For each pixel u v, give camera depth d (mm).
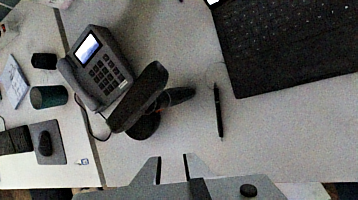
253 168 463
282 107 418
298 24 377
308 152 405
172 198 77
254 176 86
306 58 378
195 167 124
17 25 860
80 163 779
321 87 382
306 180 413
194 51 497
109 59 583
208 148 511
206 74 489
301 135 408
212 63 478
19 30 879
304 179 415
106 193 85
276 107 423
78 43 606
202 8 474
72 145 795
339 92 369
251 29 419
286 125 418
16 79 913
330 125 382
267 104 431
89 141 742
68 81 625
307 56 377
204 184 80
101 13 632
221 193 77
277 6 391
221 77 472
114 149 680
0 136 1068
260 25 410
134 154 638
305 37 375
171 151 568
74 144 787
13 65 926
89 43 589
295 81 391
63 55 751
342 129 374
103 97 636
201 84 499
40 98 750
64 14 719
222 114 482
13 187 1114
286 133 420
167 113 558
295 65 388
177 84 532
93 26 570
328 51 361
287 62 394
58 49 761
